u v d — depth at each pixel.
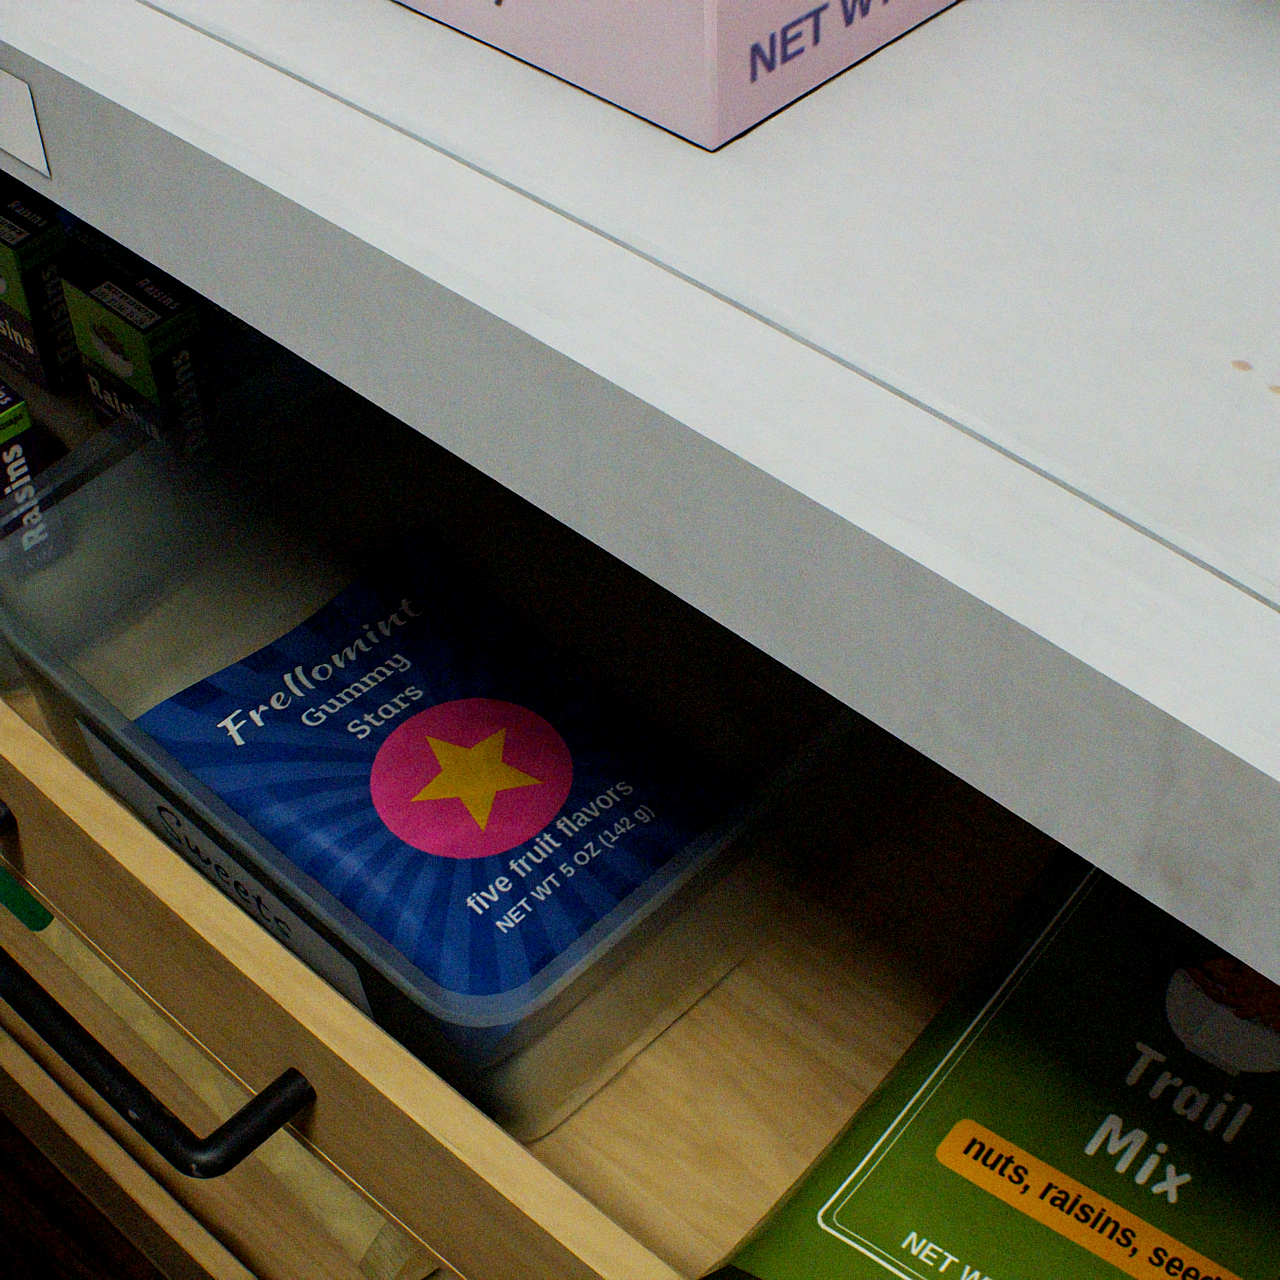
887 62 0.275
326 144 0.266
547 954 0.559
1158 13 0.283
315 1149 0.552
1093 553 0.212
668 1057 0.567
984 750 0.225
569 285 0.244
